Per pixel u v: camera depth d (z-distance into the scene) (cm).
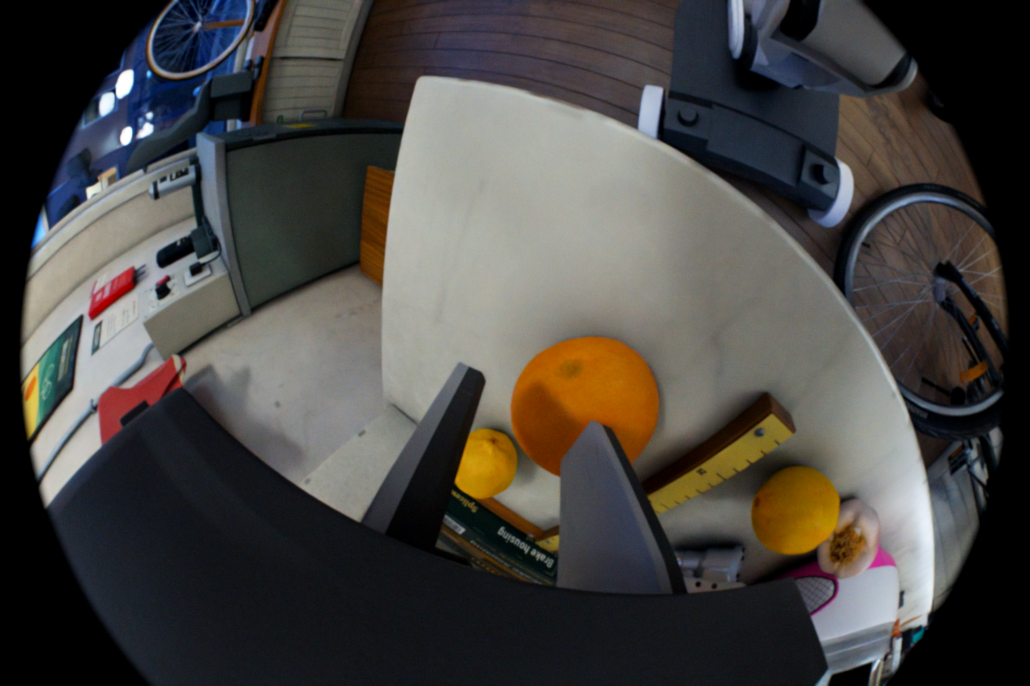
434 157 13.2
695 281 10.4
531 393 11.0
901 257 25.5
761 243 8.1
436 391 24.6
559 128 9.8
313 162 51.6
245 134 34.3
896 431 5.5
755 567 16.1
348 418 54.4
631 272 11.8
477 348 19.2
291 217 56.6
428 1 51.6
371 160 67.6
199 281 40.6
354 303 78.2
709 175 8.0
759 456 10.7
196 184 46.9
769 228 7.6
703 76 34.0
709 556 16.2
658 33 38.5
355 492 22.6
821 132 24.0
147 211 43.9
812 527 7.1
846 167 24.0
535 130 10.3
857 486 8.1
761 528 9.7
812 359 8.5
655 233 10.4
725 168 48.4
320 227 67.7
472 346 19.3
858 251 34.6
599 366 10.4
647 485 16.8
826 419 8.8
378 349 70.2
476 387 6.8
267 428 44.2
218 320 49.8
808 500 7.8
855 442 7.8
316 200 60.6
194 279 39.2
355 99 94.5
